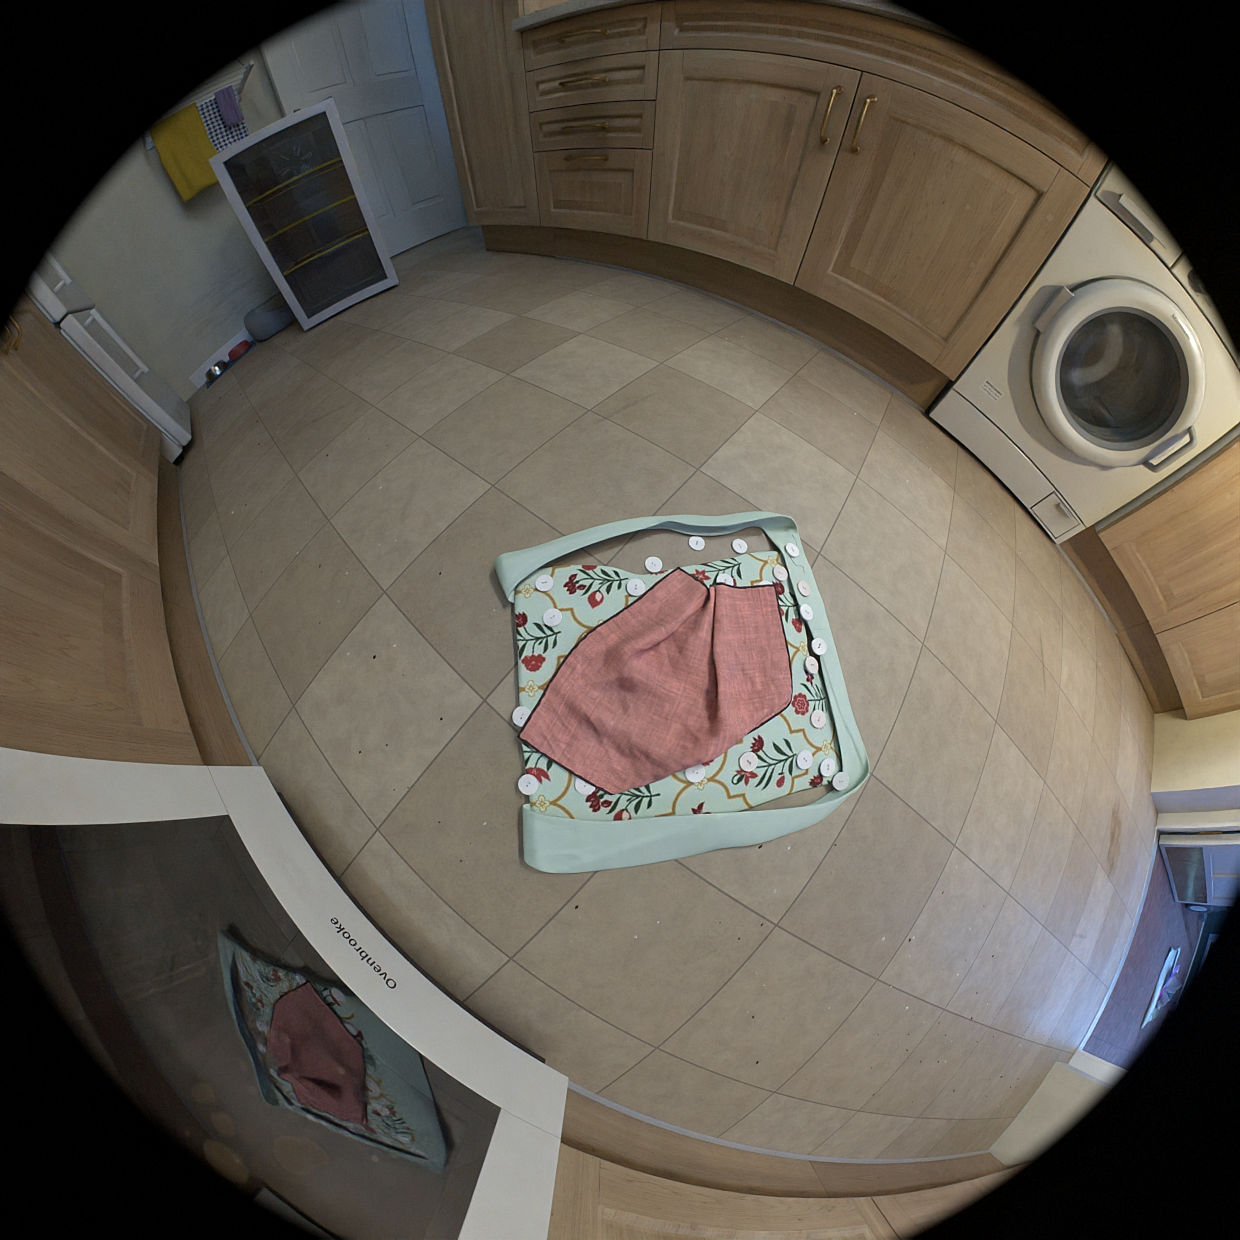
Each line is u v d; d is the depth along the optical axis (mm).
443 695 423
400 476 545
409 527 507
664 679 416
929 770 386
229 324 808
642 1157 140
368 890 330
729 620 430
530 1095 154
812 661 426
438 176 943
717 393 622
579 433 571
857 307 547
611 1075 248
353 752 393
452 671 434
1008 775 371
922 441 624
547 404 600
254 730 390
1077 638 458
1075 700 406
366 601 465
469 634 450
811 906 334
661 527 500
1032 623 468
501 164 586
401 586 473
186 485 598
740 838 347
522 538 498
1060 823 321
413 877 343
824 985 288
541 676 419
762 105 226
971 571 502
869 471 568
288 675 423
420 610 461
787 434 588
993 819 348
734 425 588
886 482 562
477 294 829
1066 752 370
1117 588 412
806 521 518
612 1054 263
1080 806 324
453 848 360
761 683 415
